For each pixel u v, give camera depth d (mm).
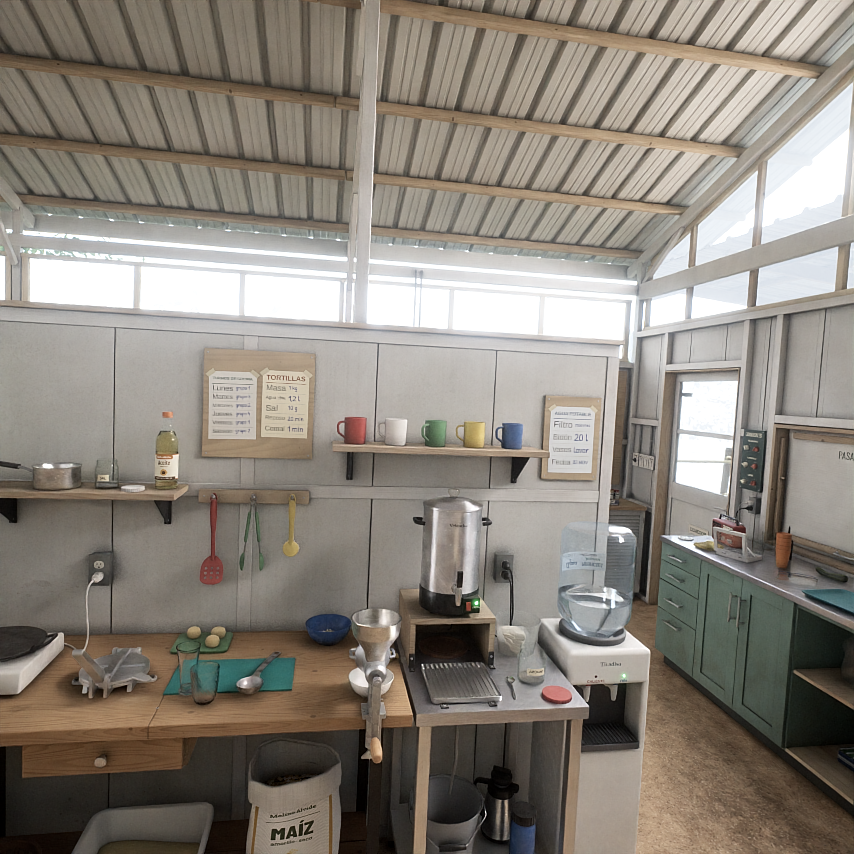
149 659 1975
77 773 1644
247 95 3754
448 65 3625
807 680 2862
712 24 3363
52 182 4695
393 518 2312
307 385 2212
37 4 3225
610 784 2073
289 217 5155
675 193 4908
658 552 5267
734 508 4241
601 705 2170
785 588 3016
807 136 4230
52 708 1659
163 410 2146
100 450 2121
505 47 3503
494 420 2351
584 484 2432
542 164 4524
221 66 3649
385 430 2165
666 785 2803
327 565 2283
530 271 5757
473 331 2295
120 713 1650
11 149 4323
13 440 2072
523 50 3524
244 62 3596
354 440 2118
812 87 3681
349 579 2301
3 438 2067
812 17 3329
